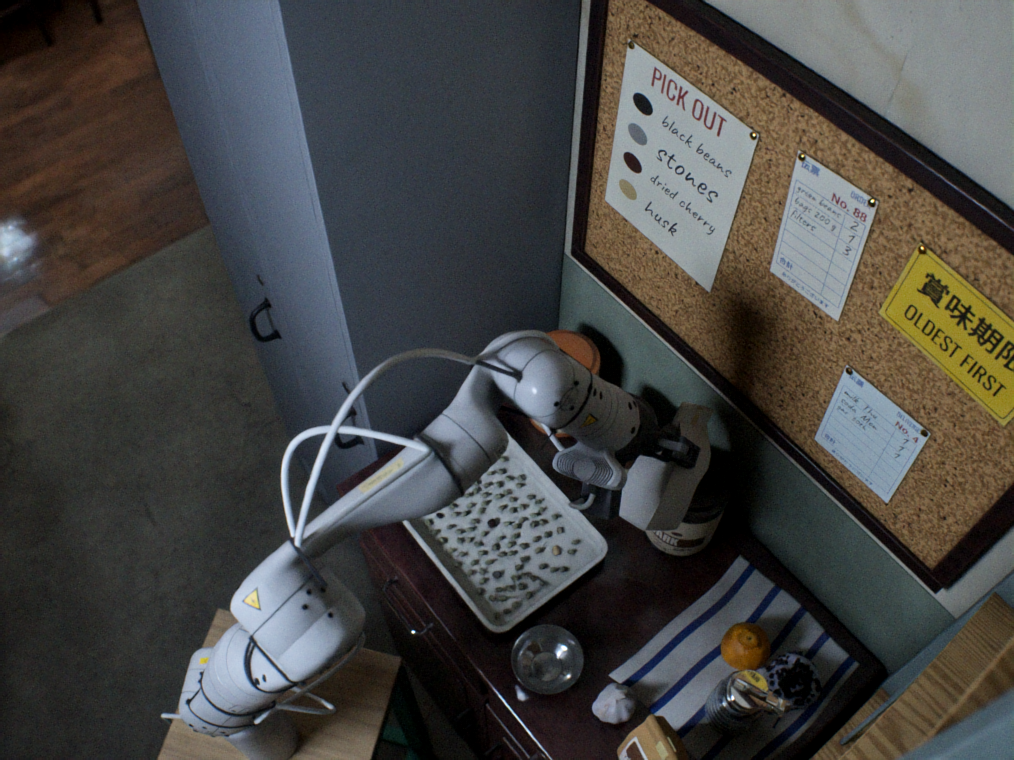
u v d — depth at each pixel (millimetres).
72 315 2713
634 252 1211
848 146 813
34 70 3488
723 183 986
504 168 1163
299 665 752
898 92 752
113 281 2797
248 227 1356
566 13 1037
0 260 2849
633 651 1257
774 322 1044
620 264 1256
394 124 982
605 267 1293
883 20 724
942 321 825
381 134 980
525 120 1125
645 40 965
